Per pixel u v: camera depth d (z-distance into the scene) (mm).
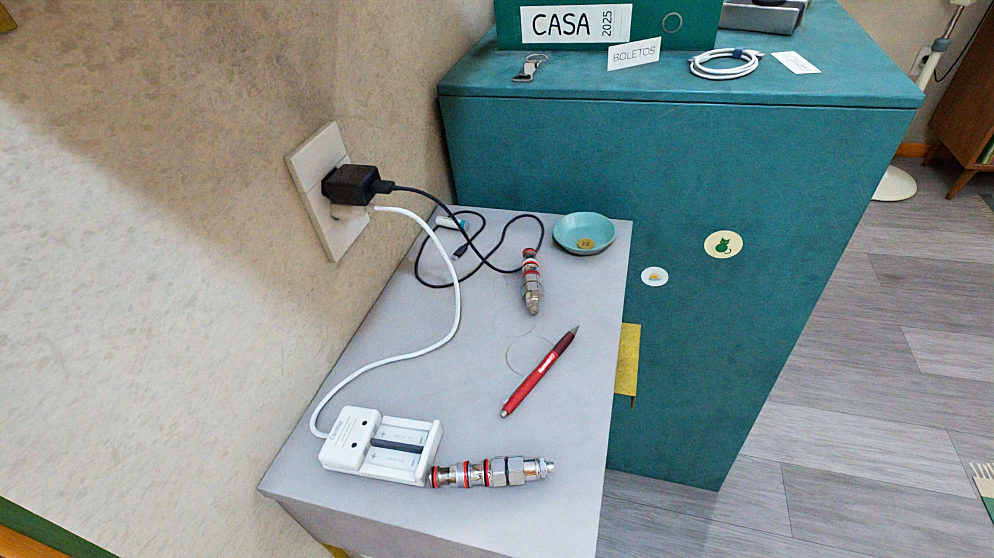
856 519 1130
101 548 296
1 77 222
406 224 640
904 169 2212
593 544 361
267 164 388
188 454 346
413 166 641
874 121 539
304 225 440
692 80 588
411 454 417
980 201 1989
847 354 1478
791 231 658
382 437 431
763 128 575
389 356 513
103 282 276
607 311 538
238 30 346
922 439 1261
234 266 367
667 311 820
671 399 987
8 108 226
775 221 654
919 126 2196
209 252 344
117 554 302
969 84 1916
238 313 376
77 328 265
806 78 566
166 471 330
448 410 458
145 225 296
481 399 464
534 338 517
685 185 652
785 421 1328
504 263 614
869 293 1658
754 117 569
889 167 2175
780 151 588
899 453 1239
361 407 468
